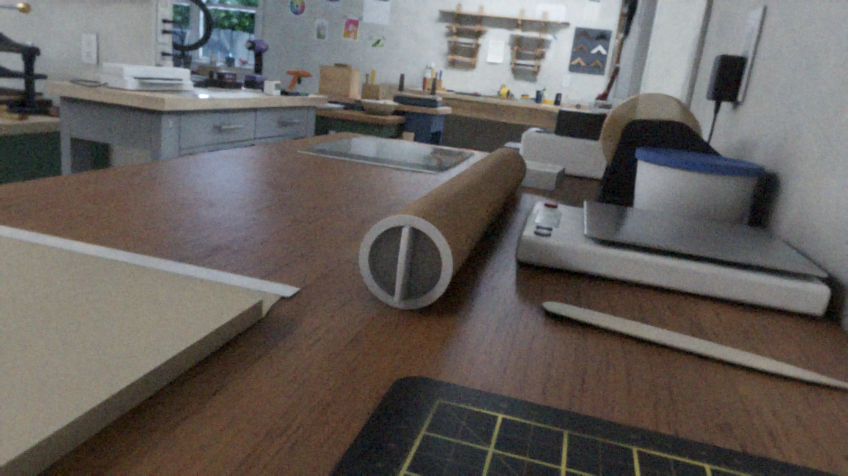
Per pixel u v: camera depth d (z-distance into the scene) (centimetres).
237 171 70.3
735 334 37.5
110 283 30.8
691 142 69.5
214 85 258.3
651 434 24.5
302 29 660.4
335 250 44.8
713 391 29.5
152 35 235.4
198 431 21.7
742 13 87.3
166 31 238.8
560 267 45.6
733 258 42.8
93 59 243.4
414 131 435.0
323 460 20.9
